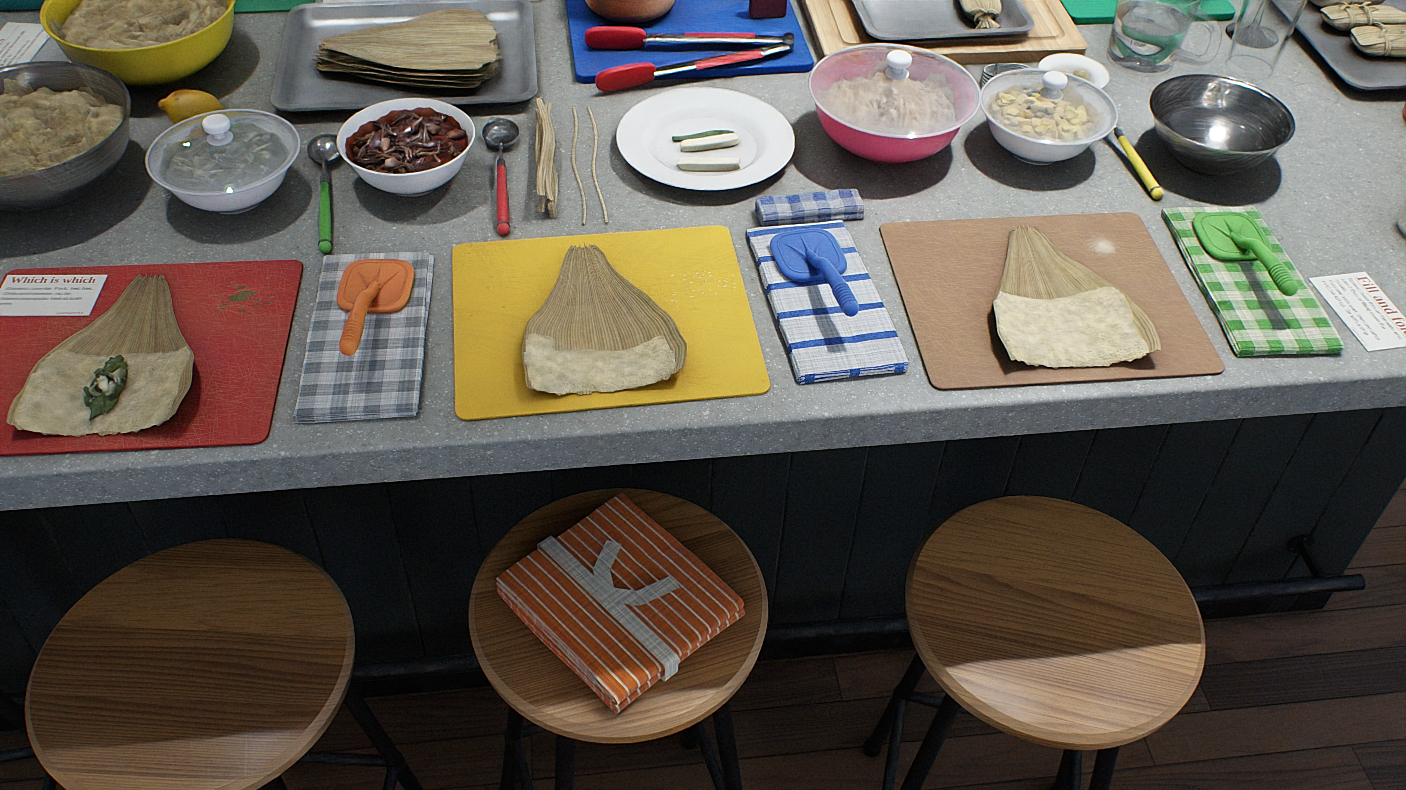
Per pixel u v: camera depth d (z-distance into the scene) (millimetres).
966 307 1294
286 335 1234
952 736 1998
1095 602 1402
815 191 1434
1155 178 1472
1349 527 2028
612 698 1273
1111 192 1450
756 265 1338
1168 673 1336
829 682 2061
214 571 1391
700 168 1443
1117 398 1219
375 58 1542
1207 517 1958
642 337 1239
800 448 1213
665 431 1171
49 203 1317
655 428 1169
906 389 1213
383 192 1408
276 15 1674
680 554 1389
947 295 1307
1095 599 1405
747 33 1622
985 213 1414
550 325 1247
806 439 1204
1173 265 1359
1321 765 1981
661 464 1706
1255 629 2159
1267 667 2106
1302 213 1433
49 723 1256
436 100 1432
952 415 1206
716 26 1664
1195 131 1527
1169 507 1926
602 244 1349
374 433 1152
